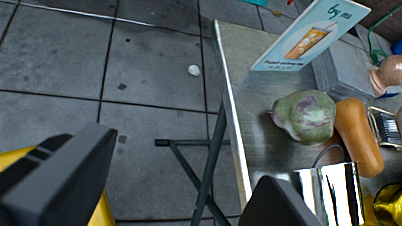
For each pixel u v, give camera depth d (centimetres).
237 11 131.3
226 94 31.7
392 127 43.4
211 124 94.2
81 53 83.8
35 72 74.0
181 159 70.0
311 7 23.3
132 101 84.8
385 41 226.6
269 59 32.0
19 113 67.2
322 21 26.0
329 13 24.7
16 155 36.1
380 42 217.0
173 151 76.3
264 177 6.7
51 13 85.0
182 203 77.4
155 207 73.5
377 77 42.3
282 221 5.1
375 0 182.2
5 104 66.3
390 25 210.6
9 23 76.8
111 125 78.3
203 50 108.2
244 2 138.3
